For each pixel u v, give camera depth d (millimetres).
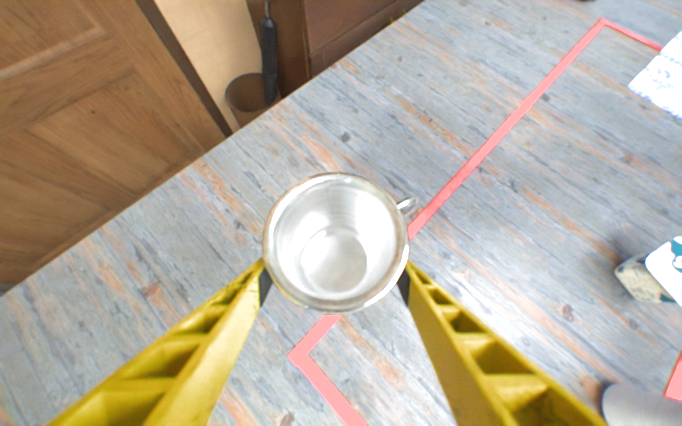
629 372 264
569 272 302
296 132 369
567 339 274
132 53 694
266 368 258
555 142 373
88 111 716
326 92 400
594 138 377
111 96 731
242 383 253
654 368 266
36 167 713
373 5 785
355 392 252
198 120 974
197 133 1009
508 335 275
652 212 334
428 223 321
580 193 342
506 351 67
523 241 315
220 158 350
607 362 267
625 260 309
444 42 450
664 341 276
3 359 256
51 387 248
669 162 364
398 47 442
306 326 274
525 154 364
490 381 58
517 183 346
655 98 409
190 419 57
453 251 308
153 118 855
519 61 436
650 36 469
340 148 361
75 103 688
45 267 291
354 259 174
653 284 265
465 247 310
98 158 816
